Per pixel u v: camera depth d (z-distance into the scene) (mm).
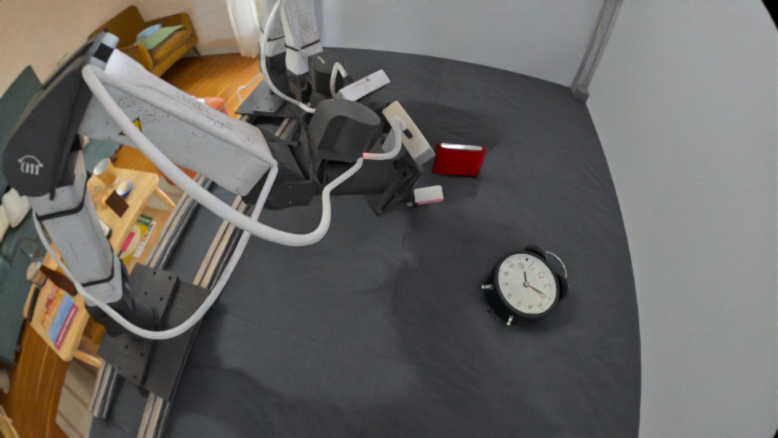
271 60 598
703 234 317
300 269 518
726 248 261
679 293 354
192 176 1518
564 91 828
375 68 857
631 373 399
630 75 546
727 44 207
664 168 434
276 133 658
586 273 505
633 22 496
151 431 332
